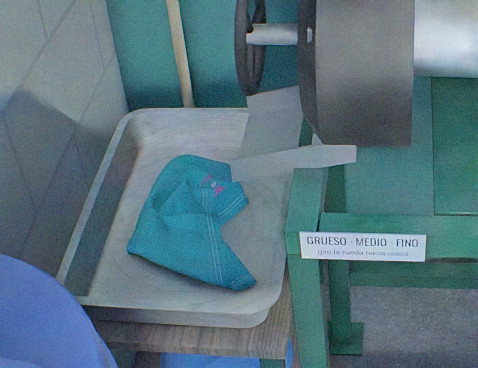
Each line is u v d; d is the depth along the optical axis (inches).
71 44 53.10
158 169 51.66
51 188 51.11
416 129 67.19
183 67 61.12
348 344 70.85
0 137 43.30
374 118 37.90
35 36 47.09
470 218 39.62
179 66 61.03
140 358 69.76
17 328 31.57
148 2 59.44
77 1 53.47
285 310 43.55
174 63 63.37
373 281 65.03
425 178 70.85
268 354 41.87
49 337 31.29
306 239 39.07
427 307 74.10
